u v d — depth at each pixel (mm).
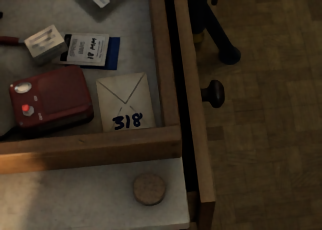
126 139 718
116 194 746
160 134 720
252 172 1731
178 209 737
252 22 1933
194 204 806
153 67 816
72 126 778
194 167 808
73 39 828
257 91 1834
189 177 892
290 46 1895
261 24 1929
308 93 1828
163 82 747
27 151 714
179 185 750
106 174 757
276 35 1912
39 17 852
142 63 819
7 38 828
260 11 1949
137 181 736
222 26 1928
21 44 832
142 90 800
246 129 1785
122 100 794
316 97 1823
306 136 1772
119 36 837
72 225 731
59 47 808
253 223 1672
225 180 1724
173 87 745
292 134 1776
